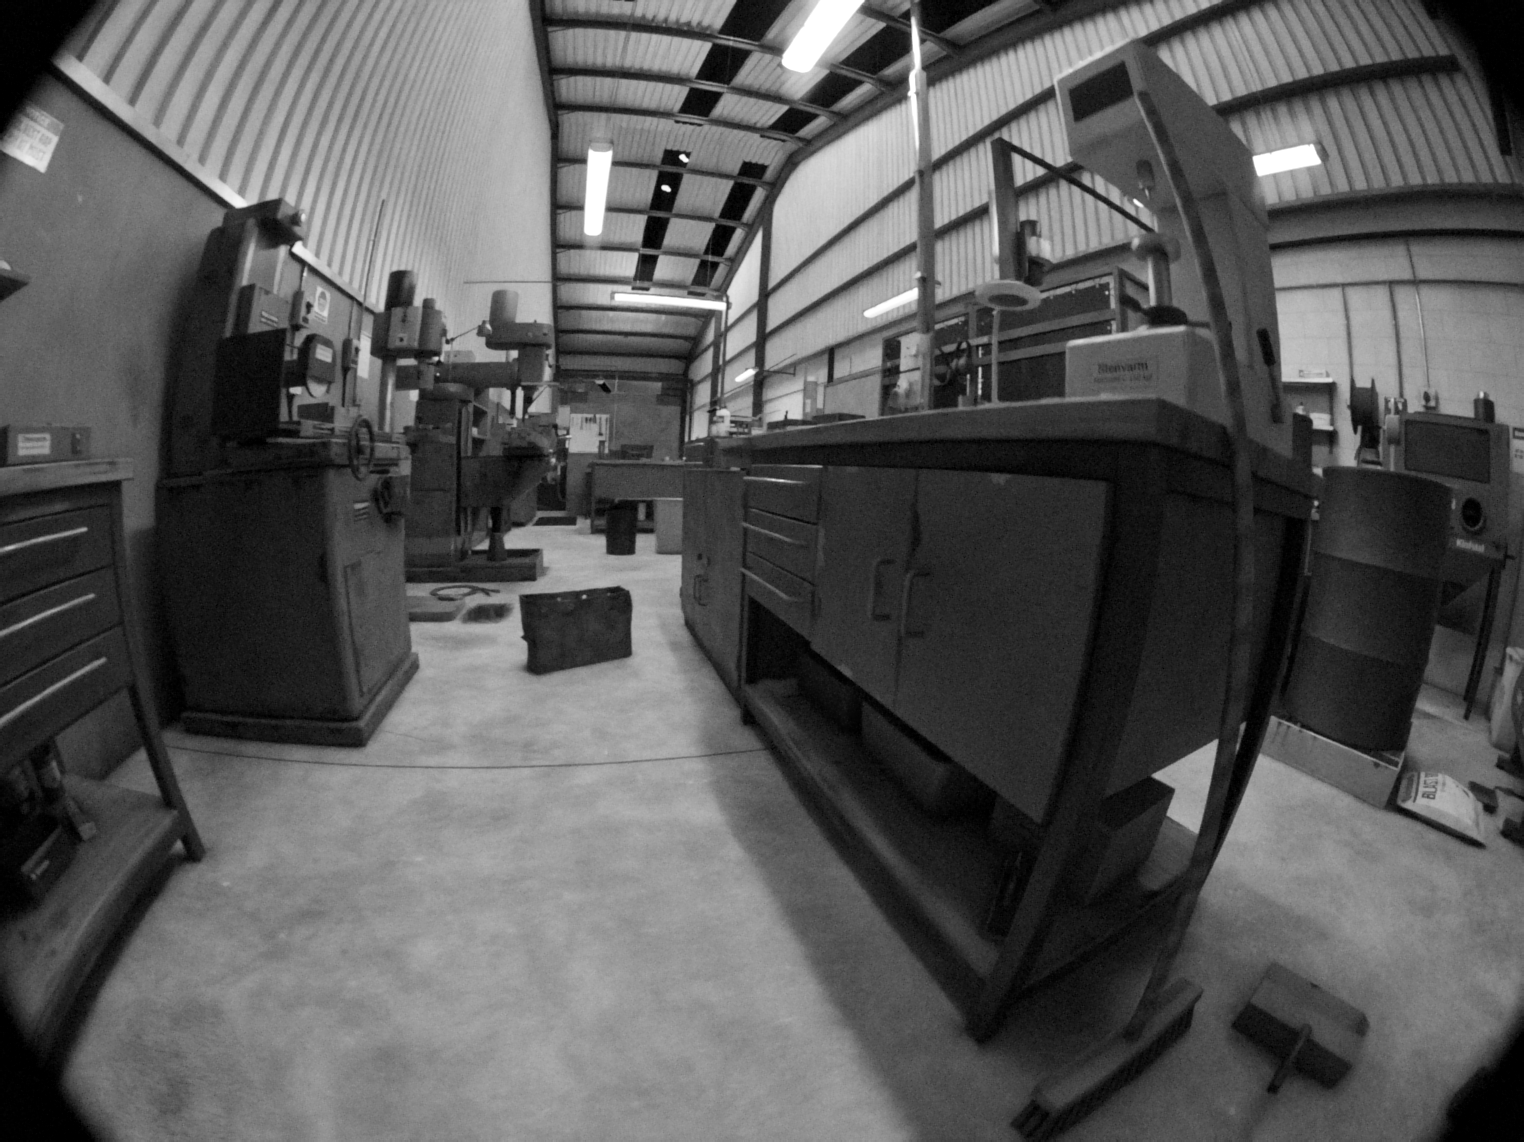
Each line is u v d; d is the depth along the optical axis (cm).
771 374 1311.5
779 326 1233.1
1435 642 153.0
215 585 101.0
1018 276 253.3
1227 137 49.3
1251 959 55.9
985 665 62.8
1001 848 86.7
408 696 160.3
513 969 66.6
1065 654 50.7
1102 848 67.1
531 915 80.0
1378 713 91.6
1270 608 67.3
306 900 65.0
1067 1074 41.3
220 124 73.4
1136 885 70.6
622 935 79.2
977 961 60.6
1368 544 96.9
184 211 75.7
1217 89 224.7
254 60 69.9
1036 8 352.2
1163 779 126.3
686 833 111.4
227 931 48.2
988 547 62.6
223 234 89.0
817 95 760.5
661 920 84.2
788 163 1138.2
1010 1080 48.6
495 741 141.3
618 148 1043.8
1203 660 59.1
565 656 201.1
